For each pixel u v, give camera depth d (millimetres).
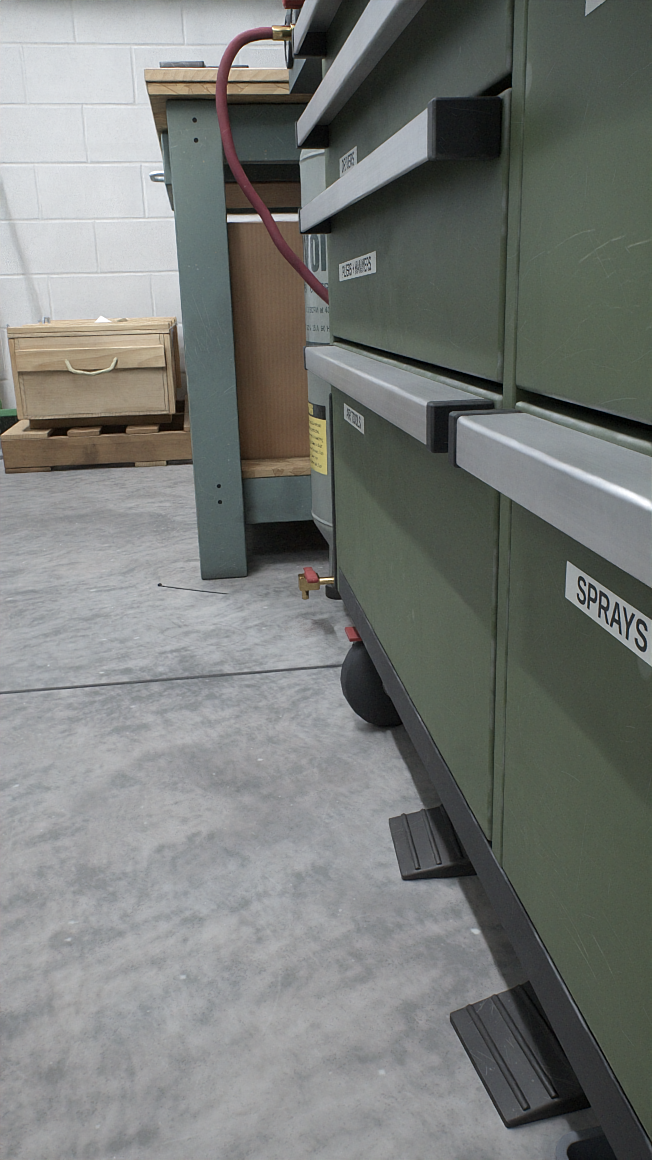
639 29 324
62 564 1925
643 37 321
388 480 814
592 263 372
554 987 479
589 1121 612
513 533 489
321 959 764
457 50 532
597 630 390
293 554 1948
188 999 726
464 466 448
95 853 920
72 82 3625
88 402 2968
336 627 1516
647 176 324
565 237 397
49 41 3578
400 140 536
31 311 3836
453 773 653
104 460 2983
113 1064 668
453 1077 648
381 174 593
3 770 1088
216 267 1630
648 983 366
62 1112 631
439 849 884
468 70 515
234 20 3640
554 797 455
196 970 757
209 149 1577
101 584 1783
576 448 356
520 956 532
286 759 1092
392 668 863
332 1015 706
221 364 1678
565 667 429
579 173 379
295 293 1727
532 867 496
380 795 1008
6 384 3903
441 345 608
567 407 443
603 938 408
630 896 377
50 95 3628
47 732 1179
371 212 809
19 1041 692
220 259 1628
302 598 1506
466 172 530
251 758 1096
